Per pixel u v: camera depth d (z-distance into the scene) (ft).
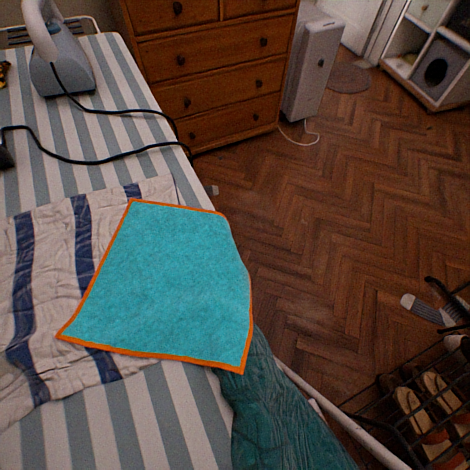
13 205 1.346
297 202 5.030
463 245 4.622
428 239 4.671
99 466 0.839
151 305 1.075
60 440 0.869
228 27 3.759
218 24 3.661
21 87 1.859
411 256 4.488
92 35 2.266
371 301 4.067
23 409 0.907
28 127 1.621
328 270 4.319
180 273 1.166
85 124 1.679
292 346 3.705
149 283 1.131
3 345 0.956
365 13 7.256
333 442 1.126
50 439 0.870
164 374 0.976
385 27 6.975
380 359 3.644
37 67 1.614
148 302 1.084
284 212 4.902
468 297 4.135
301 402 1.176
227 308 1.052
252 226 4.726
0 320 1.056
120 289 1.120
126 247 1.230
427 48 6.159
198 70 4.057
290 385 1.164
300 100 5.439
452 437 2.824
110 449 0.861
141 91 1.875
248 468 0.793
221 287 1.128
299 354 3.653
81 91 1.816
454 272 4.350
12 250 1.215
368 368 3.582
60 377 0.942
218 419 0.910
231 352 0.939
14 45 2.262
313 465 1.048
